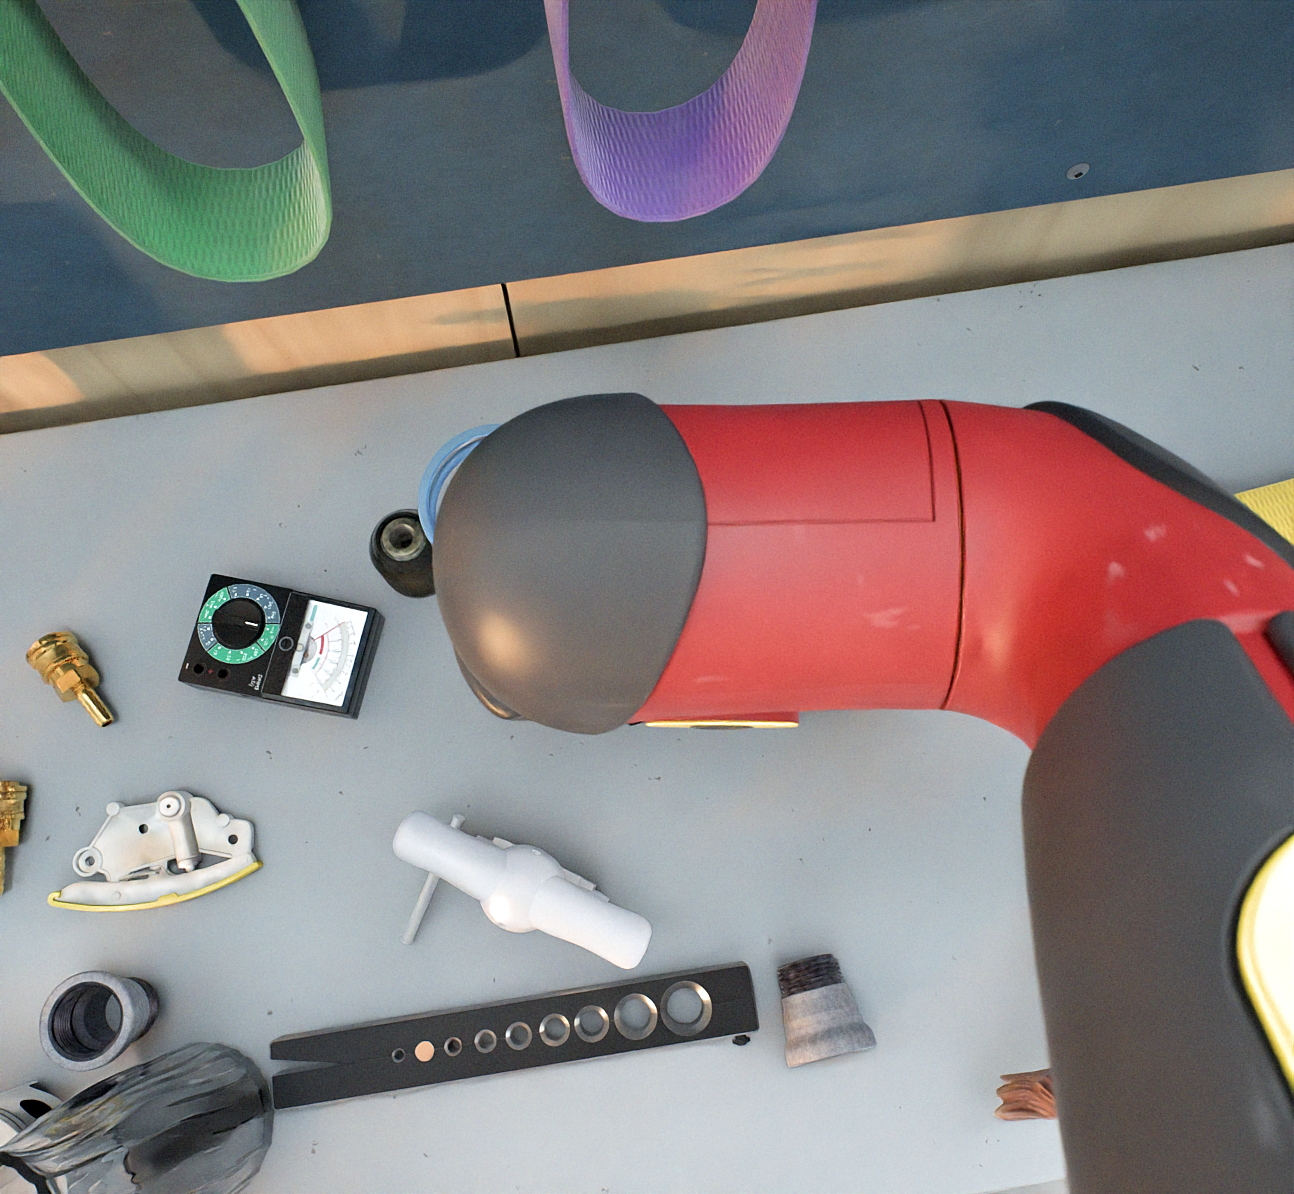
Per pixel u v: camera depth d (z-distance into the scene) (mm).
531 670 264
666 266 618
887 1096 550
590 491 256
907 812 588
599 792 590
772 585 256
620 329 680
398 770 593
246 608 590
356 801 589
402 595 620
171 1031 558
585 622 256
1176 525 221
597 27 418
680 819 586
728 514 258
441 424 648
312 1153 543
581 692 267
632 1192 538
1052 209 627
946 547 250
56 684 583
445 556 269
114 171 365
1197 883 153
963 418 265
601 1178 540
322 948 569
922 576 252
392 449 644
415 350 664
